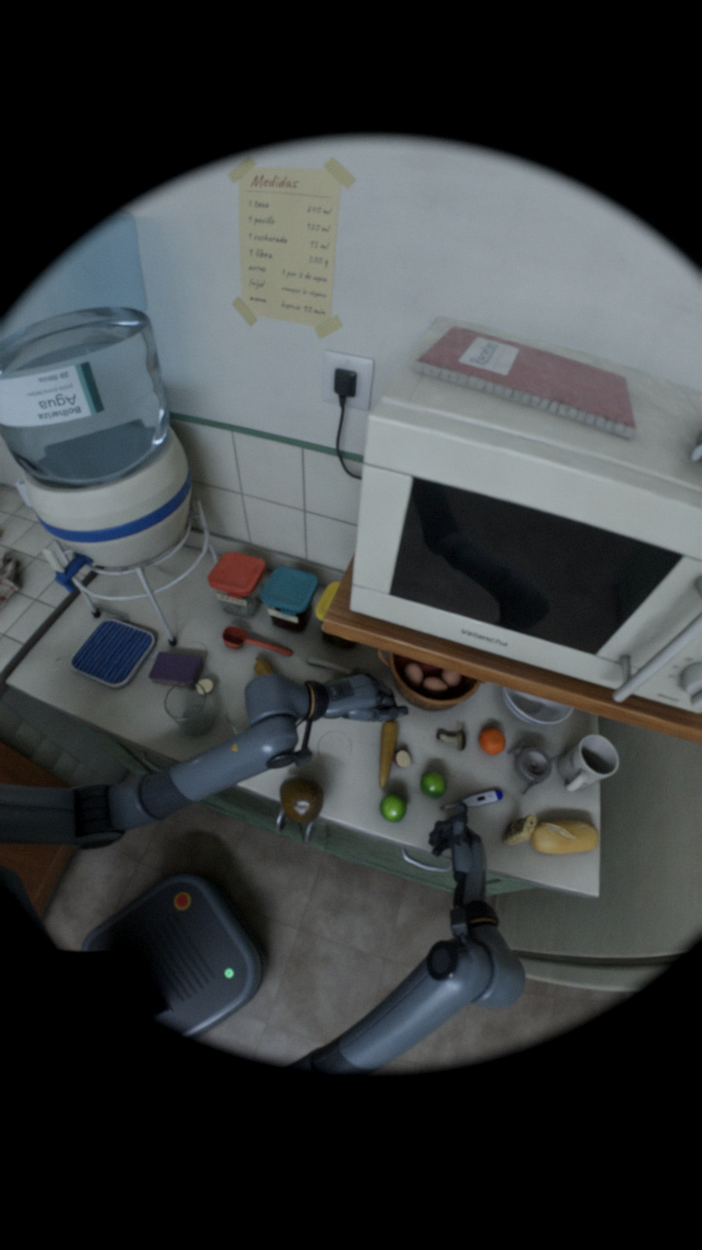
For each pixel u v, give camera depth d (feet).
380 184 1.419
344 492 2.645
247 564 2.931
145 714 2.525
